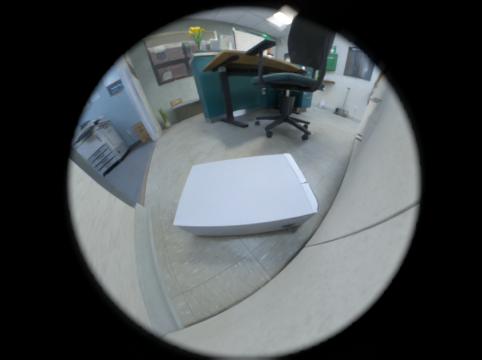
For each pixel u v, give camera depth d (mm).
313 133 823
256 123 959
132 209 294
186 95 1704
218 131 980
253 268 254
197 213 250
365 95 969
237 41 502
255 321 58
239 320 71
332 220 169
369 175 109
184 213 252
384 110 101
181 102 1573
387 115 83
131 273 132
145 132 1355
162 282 204
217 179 324
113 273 84
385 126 89
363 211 80
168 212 409
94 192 129
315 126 968
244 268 257
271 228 286
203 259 279
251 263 266
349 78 1017
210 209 255
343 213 139
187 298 183
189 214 249
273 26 843
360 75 764
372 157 122
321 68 276
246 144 723
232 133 894
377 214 52
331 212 212
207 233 297
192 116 2120
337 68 1060
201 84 805
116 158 1008
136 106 823
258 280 227
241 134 856
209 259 279
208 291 206
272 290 115
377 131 130
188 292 197
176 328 94
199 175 346
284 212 231
